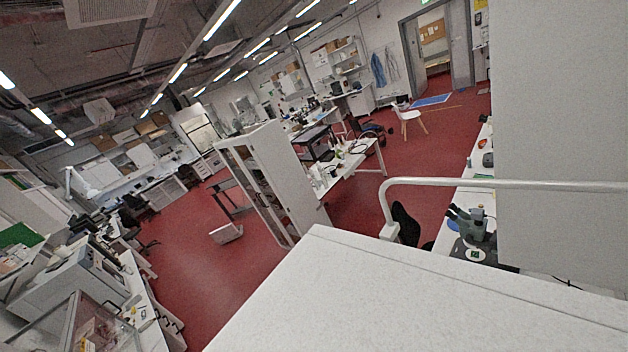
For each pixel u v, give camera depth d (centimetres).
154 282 401.8
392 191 344.1
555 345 15.0
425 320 19.1
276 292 28.3
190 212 647.3
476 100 500.9
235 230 402.1
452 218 120.4
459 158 346.1
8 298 213.6
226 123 989.6
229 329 26.4
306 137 410.1
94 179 719.6
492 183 18.1
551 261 49.0
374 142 343.9
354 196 374.7
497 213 49.9
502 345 16.0
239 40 444.7
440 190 303.0
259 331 24.6
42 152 663.6
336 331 21.3
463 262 22.0
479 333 17.0
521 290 18.2
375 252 27.3
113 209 741.5
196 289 336.1
